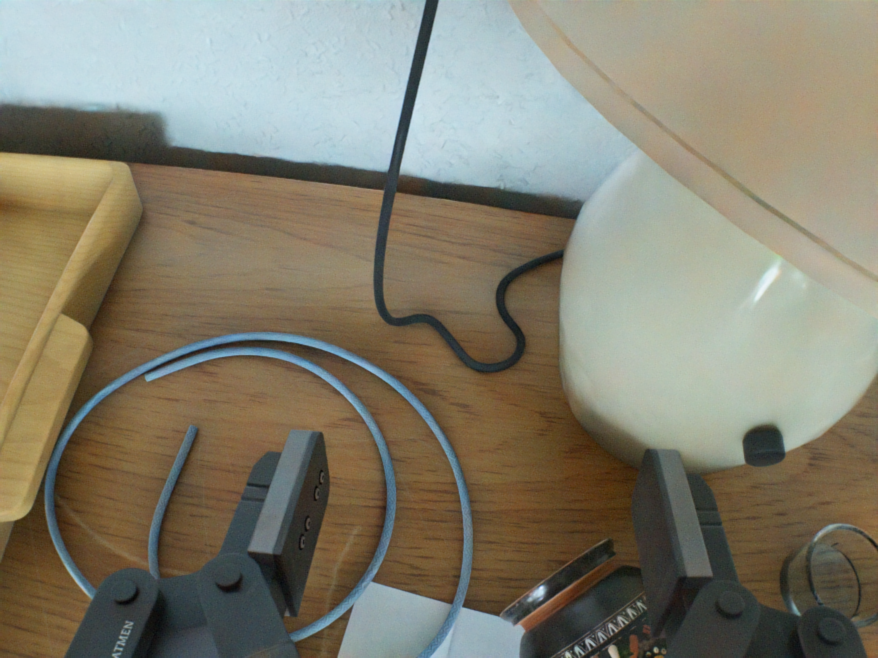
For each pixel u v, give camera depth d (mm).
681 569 115
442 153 411
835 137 94
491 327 364
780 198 106
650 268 231
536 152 402
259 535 121
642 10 110
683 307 224
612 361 255
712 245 211
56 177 355
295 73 368
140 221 379
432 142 404
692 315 222
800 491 328
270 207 395
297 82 373
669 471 136
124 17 338
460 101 375
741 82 101
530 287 382
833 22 85
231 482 301
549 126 384
